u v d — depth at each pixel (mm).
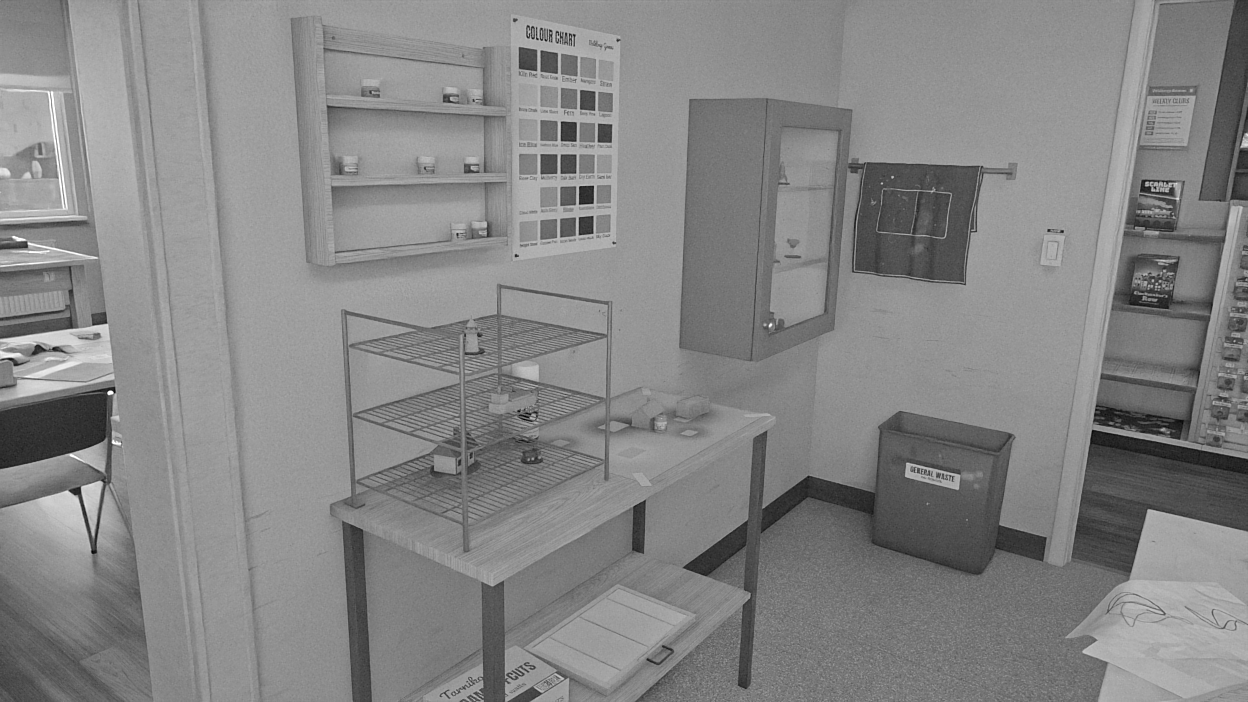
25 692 2375
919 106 3278
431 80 1731
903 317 3460
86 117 1355
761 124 2412
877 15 3310
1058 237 3069
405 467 1837
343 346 1603
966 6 3118
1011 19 3039
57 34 6279
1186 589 1312
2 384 2680
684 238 2630
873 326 3541
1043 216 3091
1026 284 3165
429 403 1866
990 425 3332
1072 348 3111
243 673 1565
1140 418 4728
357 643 1740
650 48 2337
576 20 2067
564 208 2138
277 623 1630
